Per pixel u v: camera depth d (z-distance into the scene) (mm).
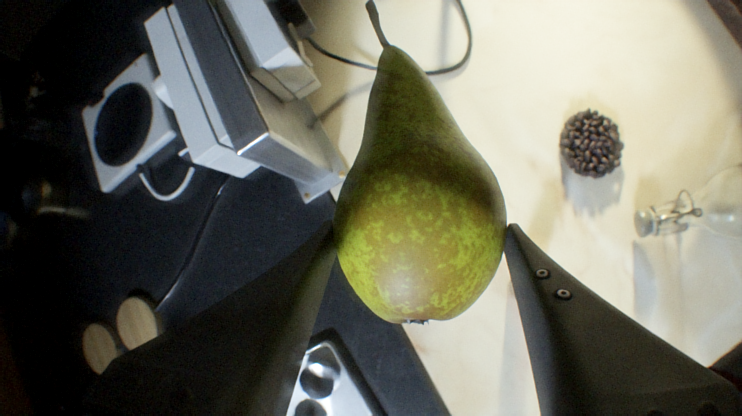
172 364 68
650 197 317
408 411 354
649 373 57
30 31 1431
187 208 422
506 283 344
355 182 111
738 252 290
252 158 259
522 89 351
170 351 72
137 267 434
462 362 347
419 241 97
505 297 343
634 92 325
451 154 106
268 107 267
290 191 395
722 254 295
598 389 57
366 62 387
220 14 275
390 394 359
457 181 100
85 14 501
